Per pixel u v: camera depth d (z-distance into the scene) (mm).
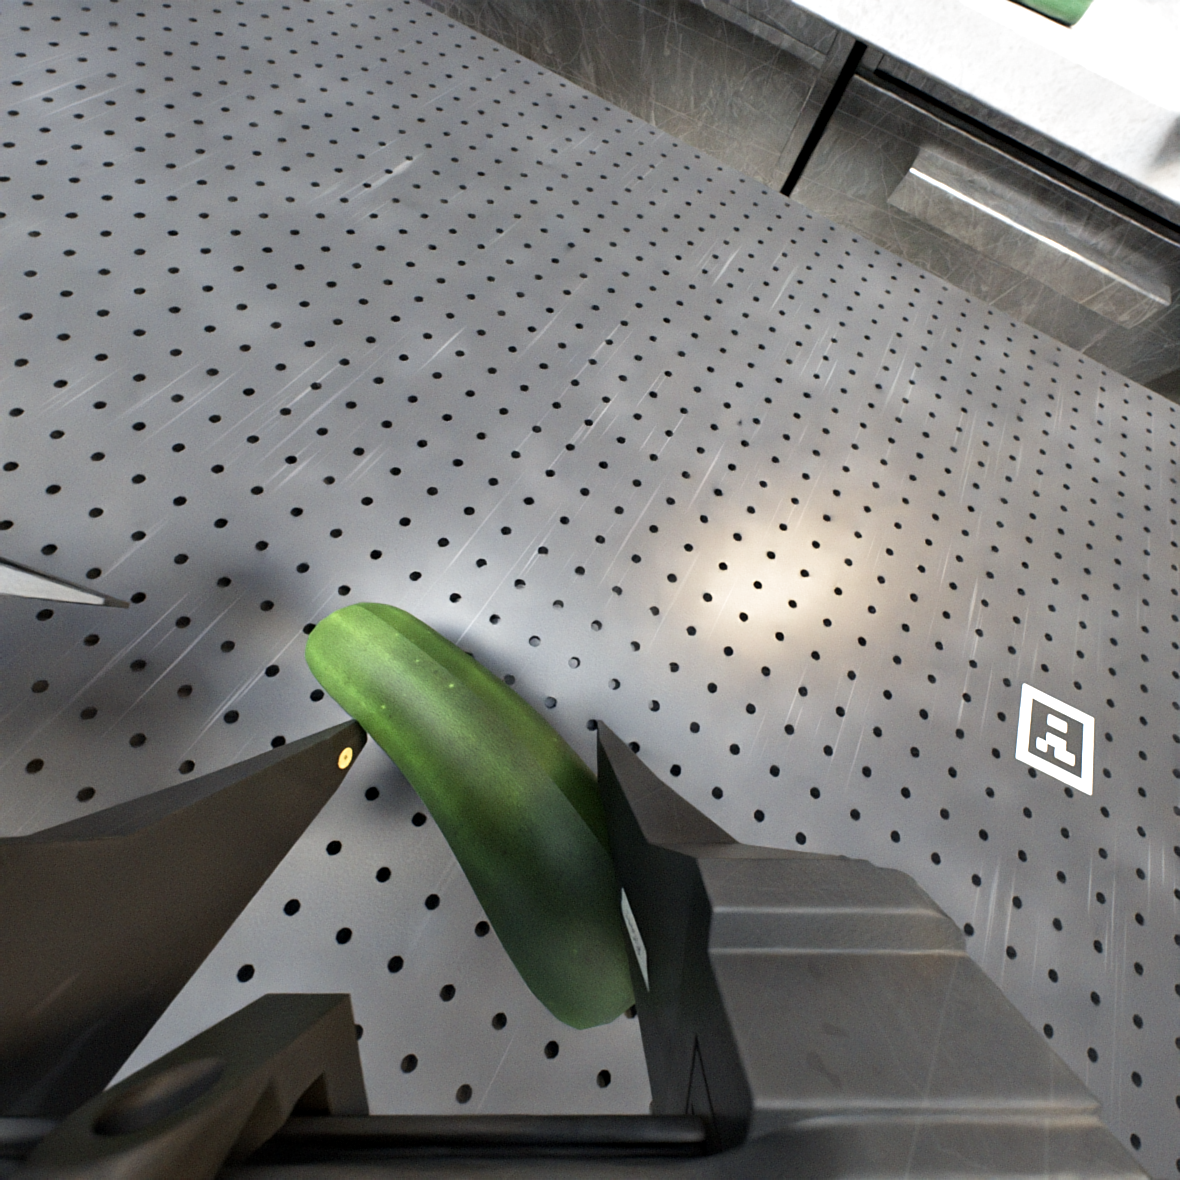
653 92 441
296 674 170
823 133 398
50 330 200
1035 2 292
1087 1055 173
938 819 195
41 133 236
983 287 442
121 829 61
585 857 86
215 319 217
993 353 321
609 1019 77
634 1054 149
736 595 216
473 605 191
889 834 189
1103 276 376
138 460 187
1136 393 336
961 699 218
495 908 86
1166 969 190
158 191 237
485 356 238
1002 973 178
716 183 332
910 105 360
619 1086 145
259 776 81
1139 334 418
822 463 255
